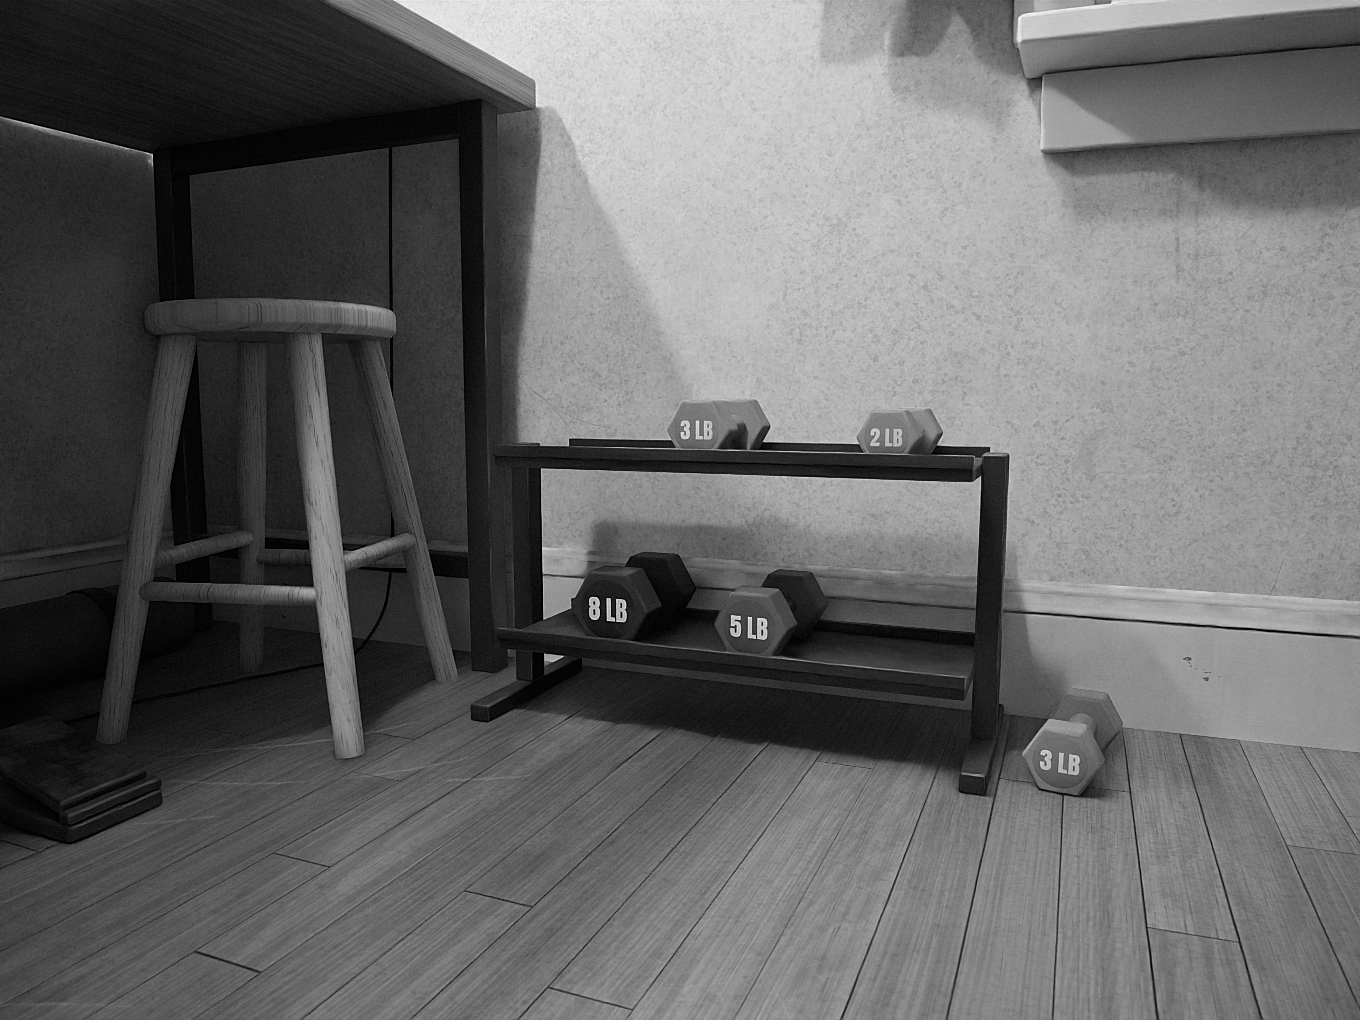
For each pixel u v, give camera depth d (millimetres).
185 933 632
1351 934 624
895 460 875
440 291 1318
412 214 1321
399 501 1146
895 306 1091
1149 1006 555
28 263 1261
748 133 1132
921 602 1103
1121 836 776
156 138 1315
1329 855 736
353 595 1418
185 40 950
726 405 1066
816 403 1139
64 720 1049
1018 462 1060
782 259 1134
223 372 1486
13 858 730
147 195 1422
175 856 740
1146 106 956
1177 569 1011
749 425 1059
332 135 1249
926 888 697
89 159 1332
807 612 1051
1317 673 958
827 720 1064
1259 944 616
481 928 644
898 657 985
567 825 802
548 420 1277
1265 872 712
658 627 1114
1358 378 929
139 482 978
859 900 681
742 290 1157
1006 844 765
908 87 1058
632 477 1240
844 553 1147
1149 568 1022
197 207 1469
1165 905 668
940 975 590
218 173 1446
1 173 1219
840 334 1119
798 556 1168
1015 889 694
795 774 912
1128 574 1030
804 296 1129
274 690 1167
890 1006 560
